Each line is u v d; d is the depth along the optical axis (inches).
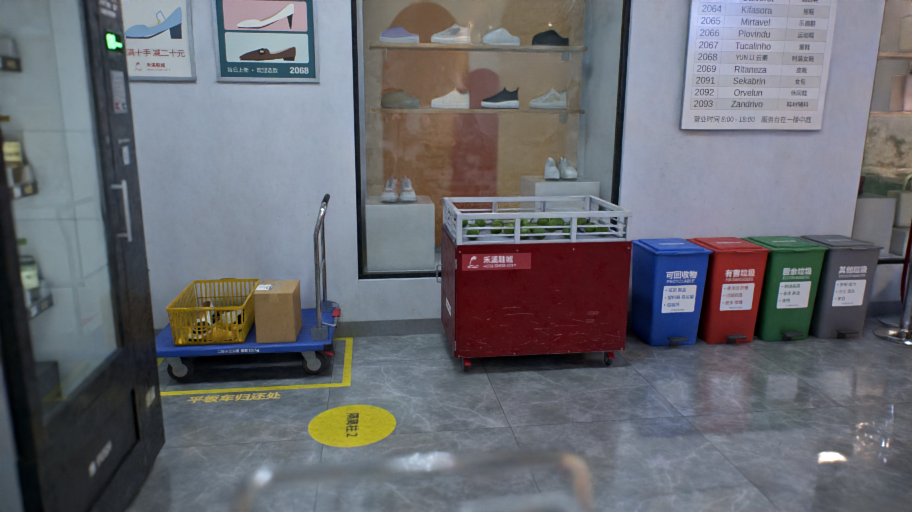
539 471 95.78
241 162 139.26
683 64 148.06
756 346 147.09
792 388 125.01
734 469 96.70
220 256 143.00
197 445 102.41
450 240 131.19
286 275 145.96
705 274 143.50
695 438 105.73
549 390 123.33
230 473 94.67
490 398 119.75
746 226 159.14
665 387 125.04
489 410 114.99
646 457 99.85
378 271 157.18
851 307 150.96
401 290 150.47
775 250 144.05
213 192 139.81
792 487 92.19
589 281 128.70
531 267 126.35
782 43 148.99
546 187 158.85
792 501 88.89
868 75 154.93
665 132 151.00
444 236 140.71
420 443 103.52
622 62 147.21
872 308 169.17
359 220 146.72
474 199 145.14
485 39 160.29
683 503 88.26
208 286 144.07
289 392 121.64
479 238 131.06
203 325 128.34
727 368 134.45
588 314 130.23
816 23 149.08
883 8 151.79
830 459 99.66
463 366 131.37
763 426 109.91
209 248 142.29
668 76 148.18
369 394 121.04
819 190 159.76
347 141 141.39
